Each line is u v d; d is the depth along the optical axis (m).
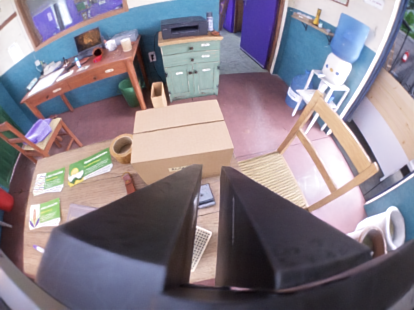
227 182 0.071
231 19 3.136
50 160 0.578
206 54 1.408
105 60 1.094
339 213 1.029
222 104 1.798
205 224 0.438
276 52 1.920
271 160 0.865
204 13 1.381
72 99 1.833
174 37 1.250
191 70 1.529
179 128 0.439
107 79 1.784
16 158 1.436
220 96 1.882
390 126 0.946
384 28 0.446
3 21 0.527
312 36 1.271
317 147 1.429
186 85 1.678
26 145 1.019
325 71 1.055
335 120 0.494
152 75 1.919
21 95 1.401
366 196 1.061
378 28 0.500
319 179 1.232
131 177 0.529
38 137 1.028
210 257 0.384
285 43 1.771
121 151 0.592
